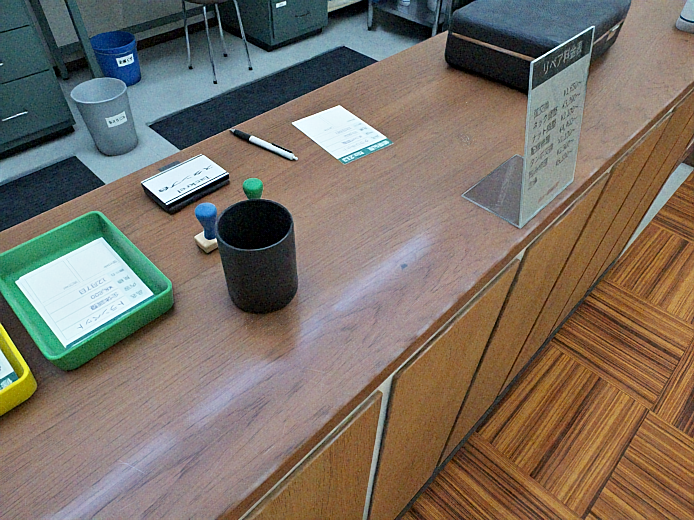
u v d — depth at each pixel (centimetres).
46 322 52.1
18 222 206.5
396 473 87.7
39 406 46.0
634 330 173.8
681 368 163.4
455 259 60.3
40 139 246.8
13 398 44.6
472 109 85.7
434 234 63.3
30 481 41.3
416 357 57.4
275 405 46.5
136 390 47.3
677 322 176.6
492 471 138.9
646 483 137.3
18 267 56.6
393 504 105.7
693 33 111.0
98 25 300.2
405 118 83.2
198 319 53.3
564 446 144.2
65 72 292.5
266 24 312.7
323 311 54.3
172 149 246.7
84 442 43.7
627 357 166.0
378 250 61.1
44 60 223.7
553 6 93.4
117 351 50.3
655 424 149.5
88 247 59.8
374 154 75.6
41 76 226.2
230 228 52.6
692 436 147.0
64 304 53.7
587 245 110.1
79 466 42.2
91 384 47.7
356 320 53.6
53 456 42.8
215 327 52.6
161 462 42.6
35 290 55.0
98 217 60.3
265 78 300.2
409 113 84.3
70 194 220.0
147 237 62.0
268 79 299.4
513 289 76.4
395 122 82.2
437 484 136.1
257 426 45.0
